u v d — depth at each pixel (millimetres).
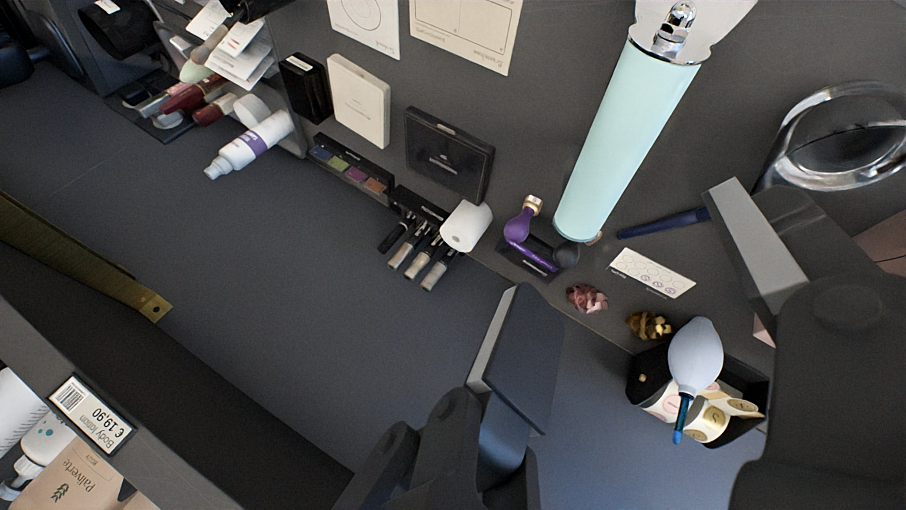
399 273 532
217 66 433
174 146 565
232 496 159
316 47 387
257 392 419
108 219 484
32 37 551
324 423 417
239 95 556
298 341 457
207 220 514
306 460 313
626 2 214
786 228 51
